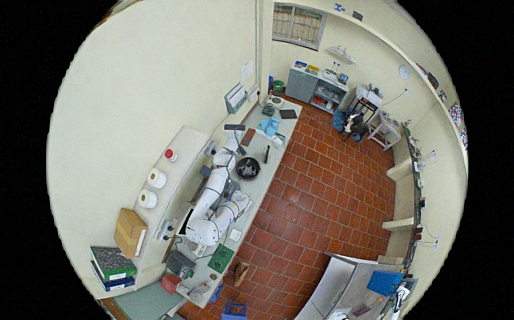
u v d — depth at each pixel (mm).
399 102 1422
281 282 1326
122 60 160
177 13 199
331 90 2379
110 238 266
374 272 629
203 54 487
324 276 1153
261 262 1472
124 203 377
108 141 248
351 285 640
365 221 1633
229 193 997
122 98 245
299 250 1533
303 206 1803
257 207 1050
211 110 813
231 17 436
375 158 2153
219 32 464
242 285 1306
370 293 512
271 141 1315
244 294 1235
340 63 1737
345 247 1487
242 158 1150
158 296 449
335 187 1914
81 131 113
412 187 1285
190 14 249
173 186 491
